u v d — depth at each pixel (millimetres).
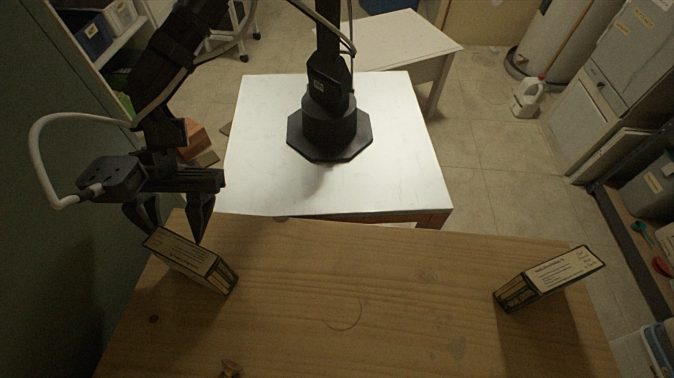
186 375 379
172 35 333
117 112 442
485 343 403
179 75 335
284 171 631
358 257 474
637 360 1028
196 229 406
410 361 390
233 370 360
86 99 388
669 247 1318
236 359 390
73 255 387
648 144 1341
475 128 1963
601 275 1386
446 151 1841
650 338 988
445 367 386
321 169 635
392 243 488
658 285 1259
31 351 343
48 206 350
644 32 1299
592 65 1574
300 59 2430
